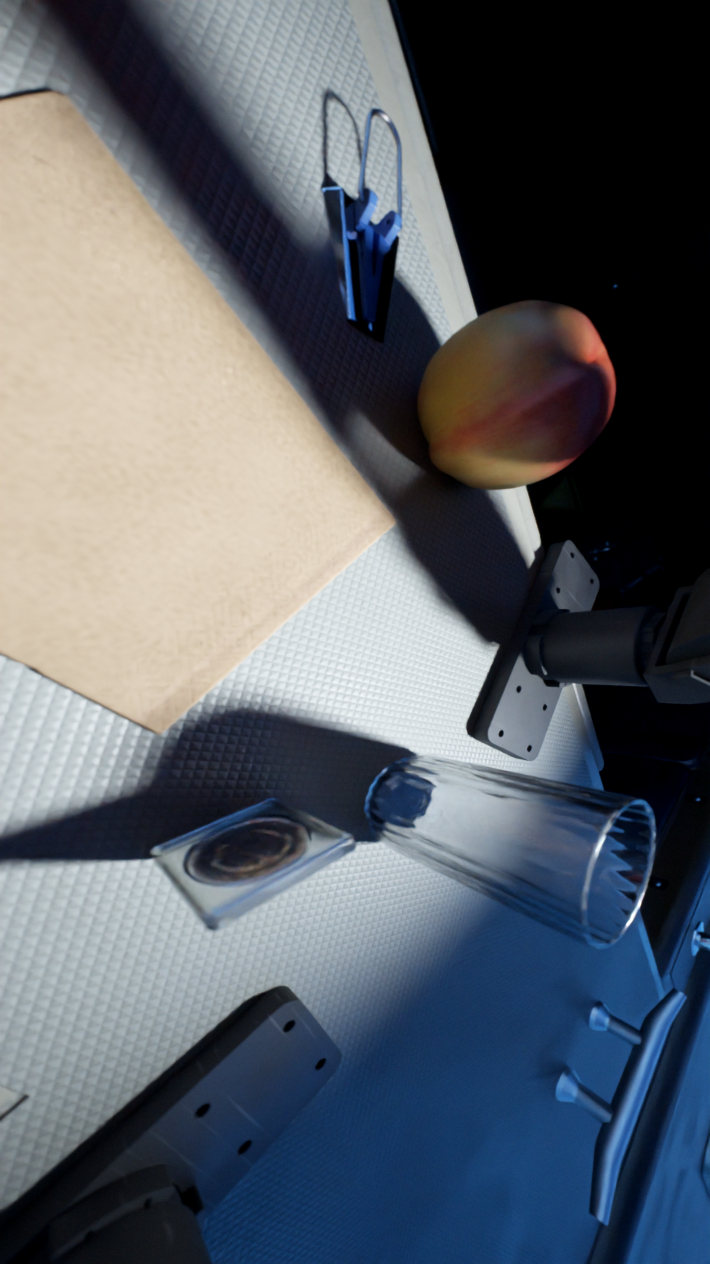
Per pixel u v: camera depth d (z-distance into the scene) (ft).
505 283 5.951
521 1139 1.124
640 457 5.599
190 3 0.433
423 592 0.721
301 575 0.556
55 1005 0.426
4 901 0.394
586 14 3.761
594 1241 1.596
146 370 0.424
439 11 4.239
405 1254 0.835
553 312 0.505
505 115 4.500
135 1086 0.482
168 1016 0.500
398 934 0.748
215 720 0.508
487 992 0.956
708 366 4.696
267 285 0.507
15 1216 0.417
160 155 0.427
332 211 0.547
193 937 0.512
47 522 0.384
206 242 0.460
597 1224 1.590
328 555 0.580
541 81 4.218
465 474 0.645
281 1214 0.630
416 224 0.648
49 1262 0.391
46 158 0.365
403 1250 0.830
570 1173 1.371
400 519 0.674
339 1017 0.674
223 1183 0.524
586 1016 1.354
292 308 0.530
